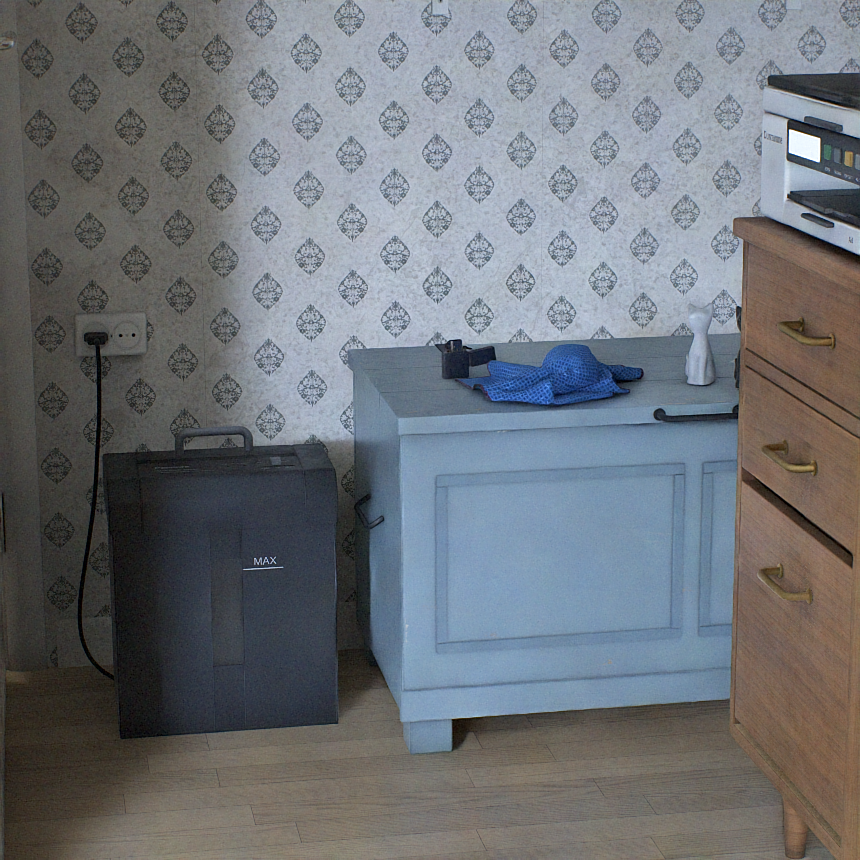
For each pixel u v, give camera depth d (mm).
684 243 3427
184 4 3207
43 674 3370
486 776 2974
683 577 3047
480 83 3311
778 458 2442
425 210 3341
